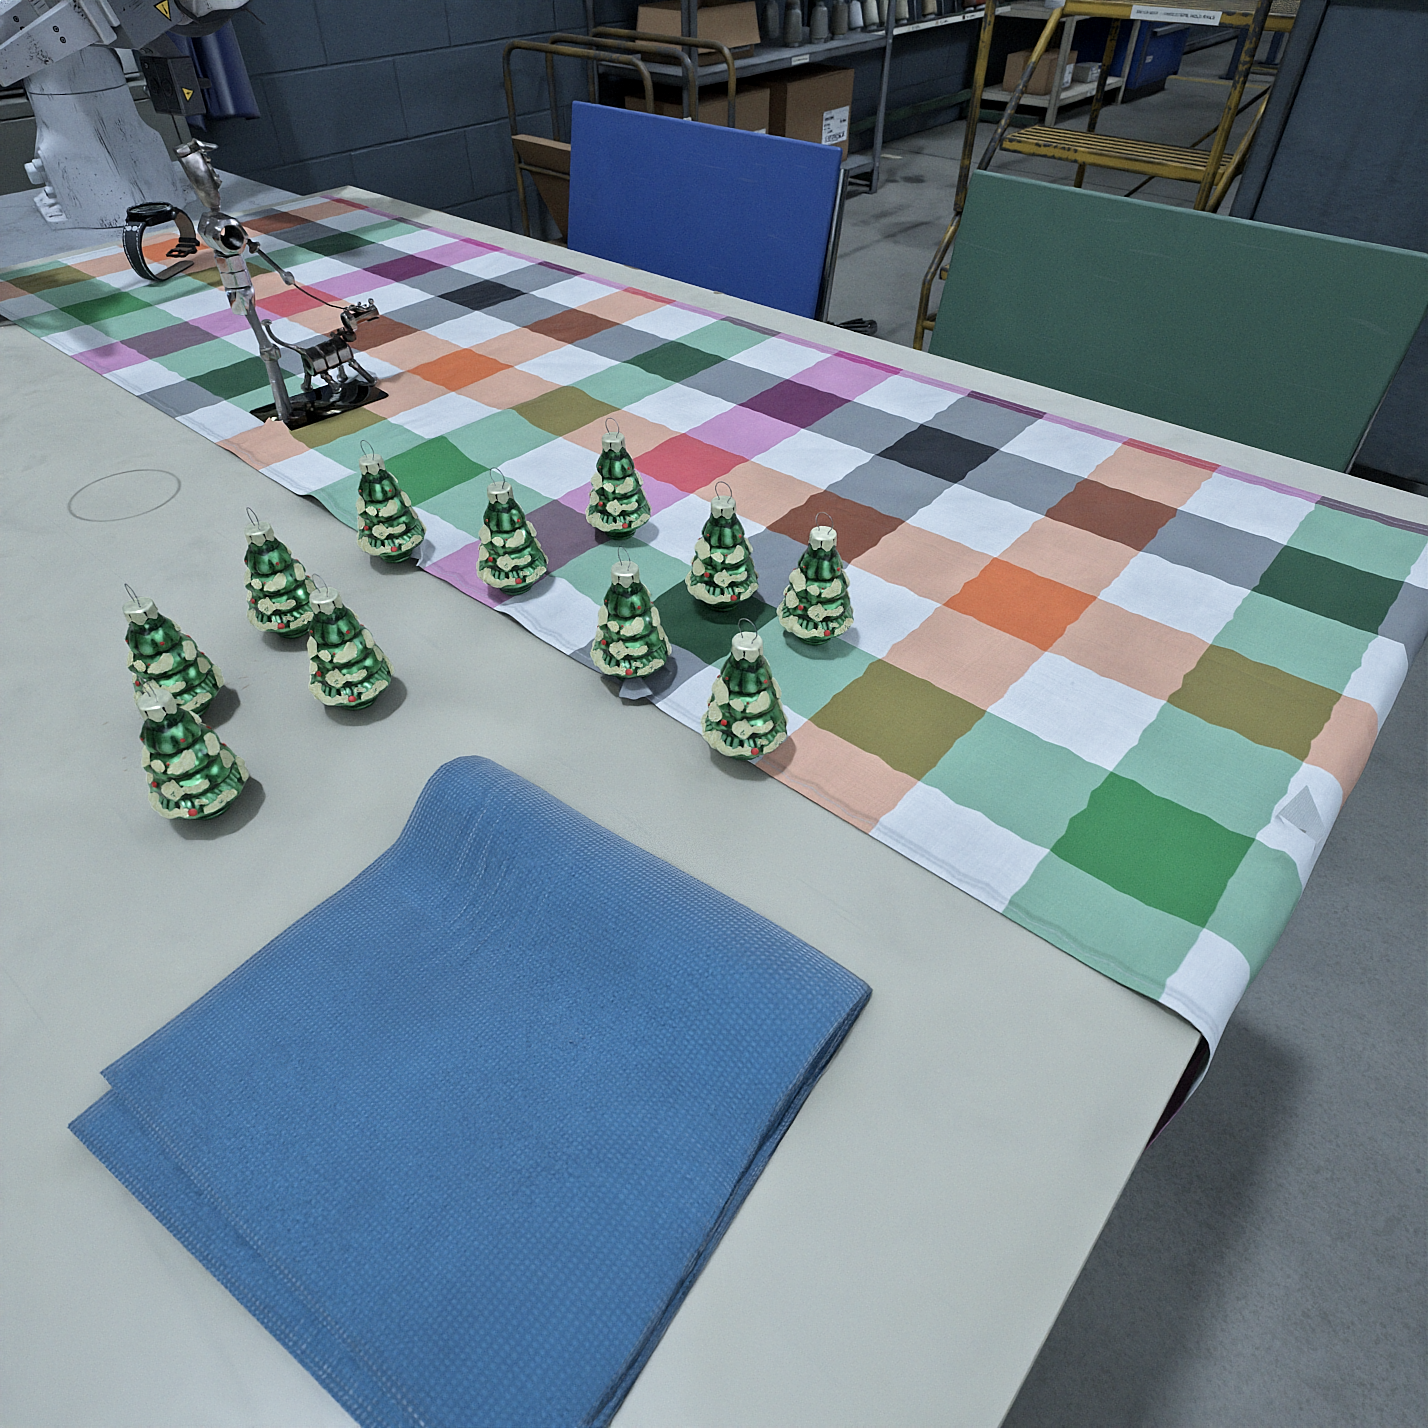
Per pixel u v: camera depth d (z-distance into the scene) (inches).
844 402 26.16
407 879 13.85
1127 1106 11.53
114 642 18.54
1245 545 20.64
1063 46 172.82
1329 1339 34.50
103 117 44.54
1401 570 19.84
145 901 13.94
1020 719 16.60
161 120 70.40
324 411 25.96
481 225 39.04
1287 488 22.44
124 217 46.66
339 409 26.05
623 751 16.16
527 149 113.39
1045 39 88.65
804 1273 10.21
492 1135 11.12
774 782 15.59
